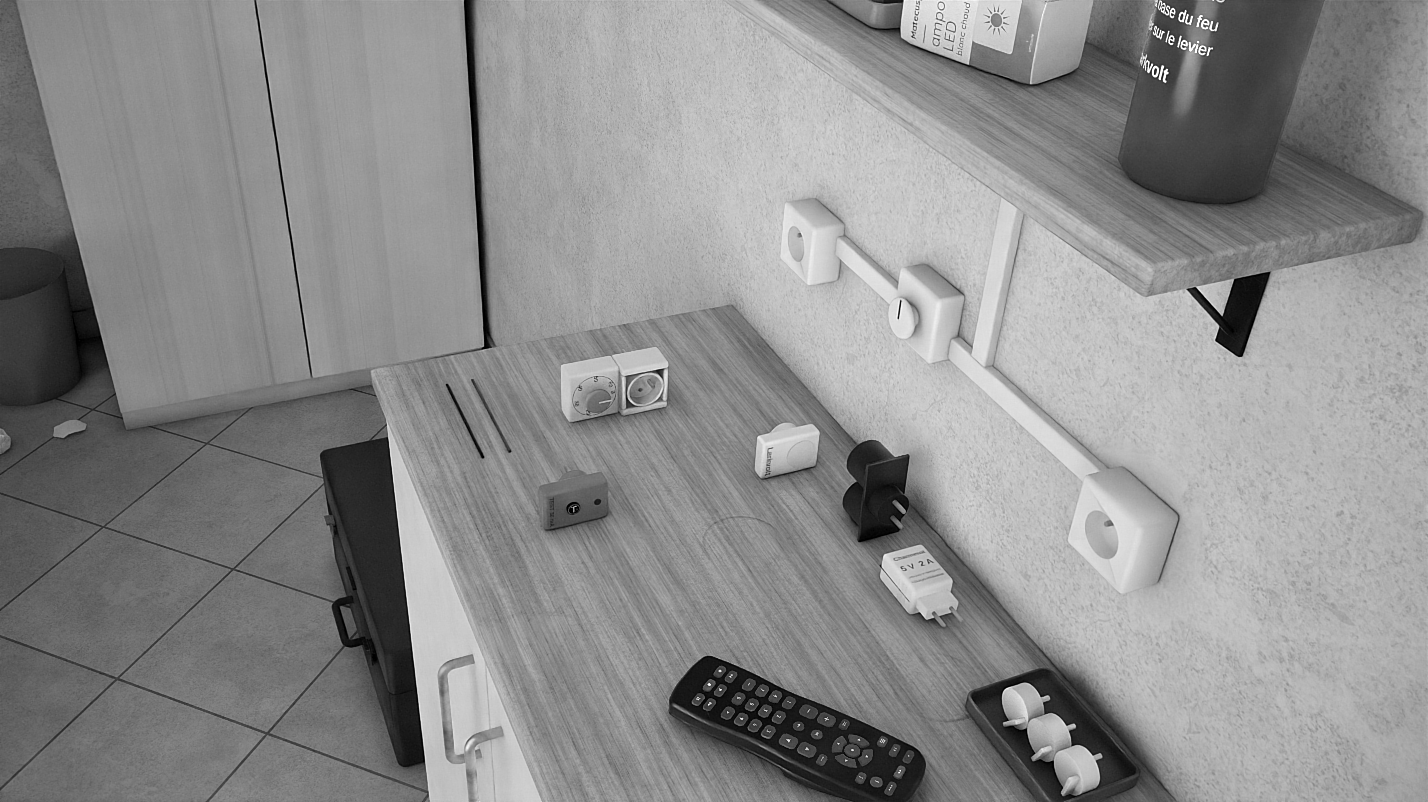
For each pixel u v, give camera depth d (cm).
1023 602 118.4
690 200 173.6
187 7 237.3
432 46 260.2
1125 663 106.2
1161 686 102.5
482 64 262.0
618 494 132.9
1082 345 103.4
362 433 282.6
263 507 259.9
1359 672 83.8
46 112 236.8
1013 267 109.8
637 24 179.0
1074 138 79.6
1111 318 99.5
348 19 250.5
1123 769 105.2
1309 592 86.4
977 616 120.3
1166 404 95.7
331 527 229.2
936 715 109.8
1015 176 74.7
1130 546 96.6
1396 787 82.9
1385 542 80.0
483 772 136.1
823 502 133.4
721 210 164.7
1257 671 92.4
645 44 177.7
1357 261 77.9
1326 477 83.2
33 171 285.0
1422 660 79.1
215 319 272.0
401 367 150.8
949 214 117.2
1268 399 86.5
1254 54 67.2
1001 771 105.1
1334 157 77.9
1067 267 103.2
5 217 287.7
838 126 132.8
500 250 278.7
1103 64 91.6
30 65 273.5
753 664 113.7
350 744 210.8
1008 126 80.7
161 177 251.7
